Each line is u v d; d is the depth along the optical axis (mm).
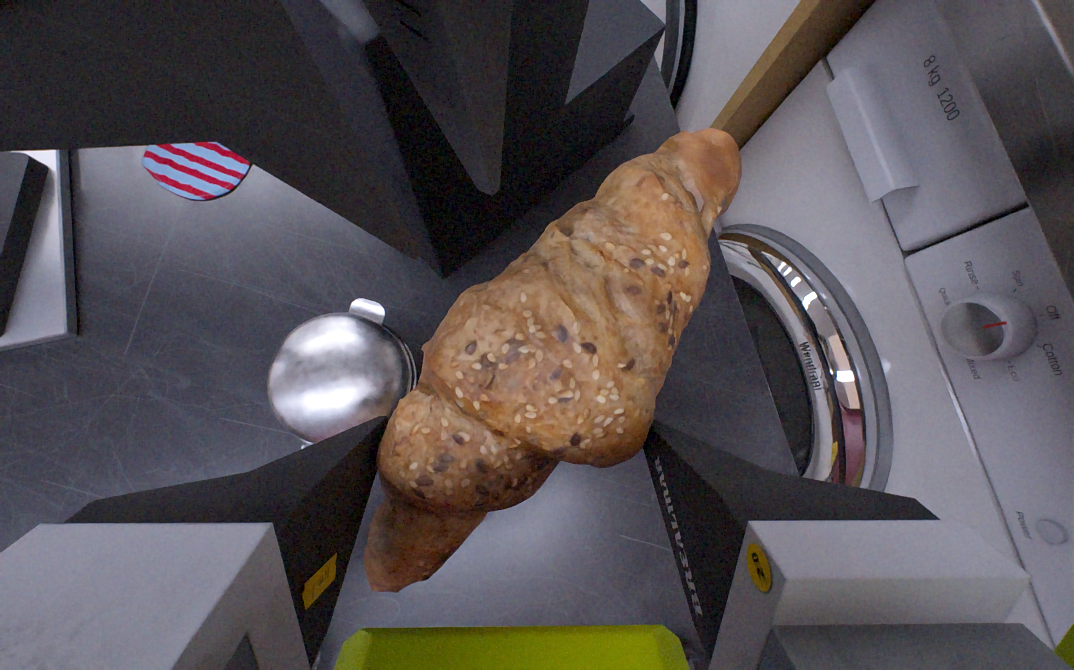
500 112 88
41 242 328
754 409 354
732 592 78
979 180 319
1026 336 302
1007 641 64
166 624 55
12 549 65
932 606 65
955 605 65
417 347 344
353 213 77
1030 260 298
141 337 330
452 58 74
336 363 229
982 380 341
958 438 371
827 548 67
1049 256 289
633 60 288
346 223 360
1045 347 299
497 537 320
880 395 447
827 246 467
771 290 499
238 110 56
